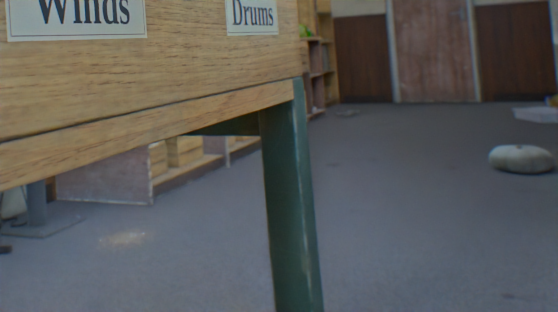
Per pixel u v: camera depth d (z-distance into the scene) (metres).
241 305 2.056
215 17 0.510
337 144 5.056
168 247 2.688
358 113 7.072
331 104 7.976
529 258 2.377
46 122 0.320
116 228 3.031
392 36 7.968
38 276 2.455
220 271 2.368
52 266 2.557
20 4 0.309
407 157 4.368
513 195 3.260
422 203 3.170
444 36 7.756
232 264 2.434
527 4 7.320
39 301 2.207
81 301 2.177
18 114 0.303
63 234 2.997
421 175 3.793
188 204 3.399
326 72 7.838
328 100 7.928
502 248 2.489
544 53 7.251
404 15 7.963
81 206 3.522
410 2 7.931
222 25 0.521
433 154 4.432
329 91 8.070
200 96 0.477
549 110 5.838
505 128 5.451
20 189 3.489
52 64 0.328
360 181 3.711
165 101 0.428
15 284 2.390
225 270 2.375
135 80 0.397
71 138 0.338
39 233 3.001
